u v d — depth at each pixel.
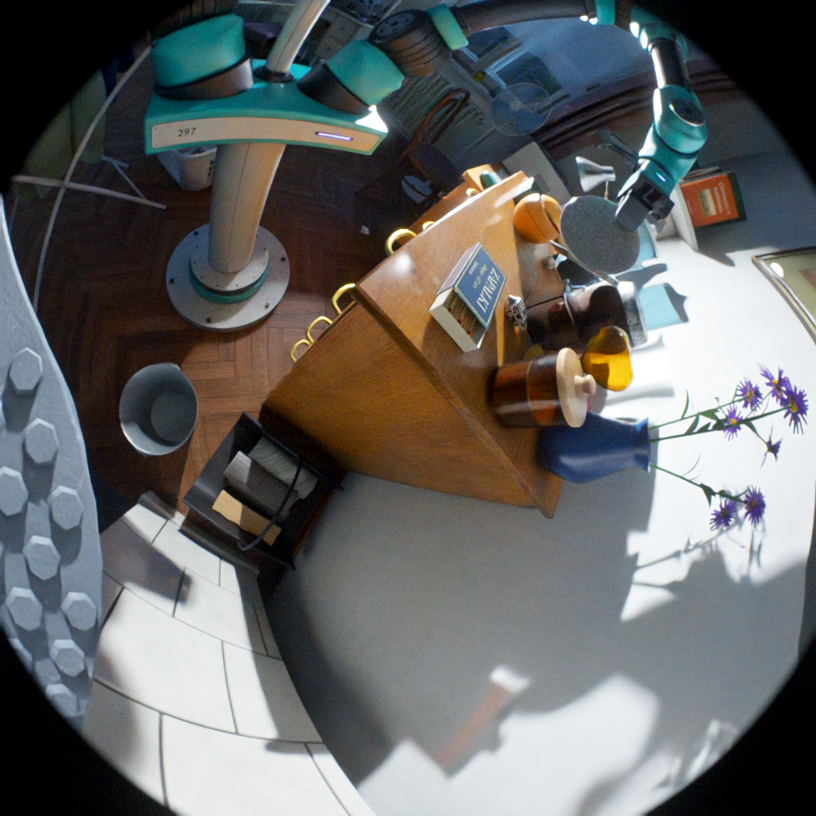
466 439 0.350
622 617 0.220
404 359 0.277
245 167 0.362
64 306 0.384
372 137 0.371
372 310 0.216
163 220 0.645
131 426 0.501
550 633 0.275
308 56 0.894
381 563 0.616
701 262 0.411
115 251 0.514
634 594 0.230
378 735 0.259
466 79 0.948
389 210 1.424
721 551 0.163
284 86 0.222
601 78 0.549
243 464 0.749
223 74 0.117
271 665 0.339
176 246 0.699
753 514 0.126
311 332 1.088
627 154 0.184
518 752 0.148
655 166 0.158
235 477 0.729
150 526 0.471
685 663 0.109
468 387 0.273
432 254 0.261
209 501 0.713
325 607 0.615
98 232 0.433
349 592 0.607
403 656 0.386
